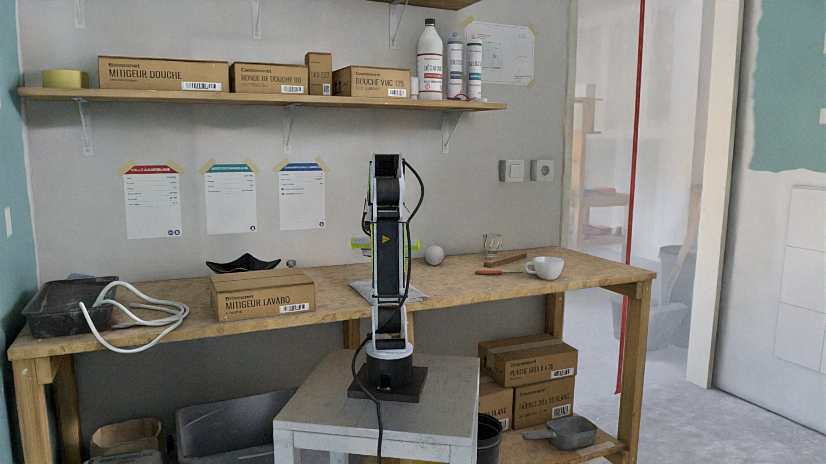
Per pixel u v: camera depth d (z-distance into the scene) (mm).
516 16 2009
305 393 1103
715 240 2647
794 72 2305
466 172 2013
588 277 1691
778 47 2360
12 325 1189
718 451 2170
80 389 1588
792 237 2347
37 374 1101
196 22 1582
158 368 1670
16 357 1069
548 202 2182
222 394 1761
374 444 971
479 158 2027
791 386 2389
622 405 1871
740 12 2470
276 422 994
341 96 1664
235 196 1694
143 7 1521
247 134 1684
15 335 1207
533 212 2159
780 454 2138
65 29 1452
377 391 1081
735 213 2597
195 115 1616
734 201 2598
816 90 2229
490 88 2006
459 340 2101
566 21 2101
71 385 1508
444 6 1848
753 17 2453
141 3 1517
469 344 2122
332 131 1790
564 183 2187
